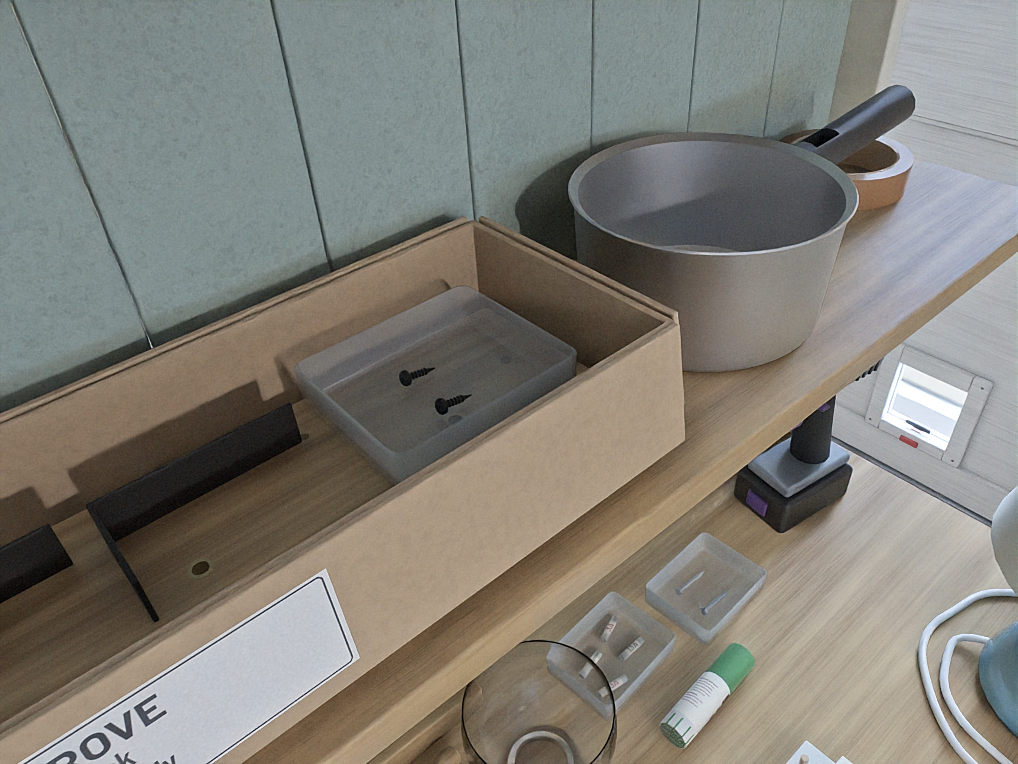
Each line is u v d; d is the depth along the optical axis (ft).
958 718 1.984
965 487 6.074
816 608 2.274
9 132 0.953
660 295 1.318
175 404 1.151
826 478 2.483
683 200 1.682
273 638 0.812
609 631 2.214
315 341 1.267
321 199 1.274
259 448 1.086
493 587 1.069
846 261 1.683
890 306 1.542
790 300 1.323
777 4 1.820
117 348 1.163
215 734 0.804
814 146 1.603
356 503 1.033
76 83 0.976
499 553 1.001
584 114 1.574
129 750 0.745
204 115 1.094
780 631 2.221
